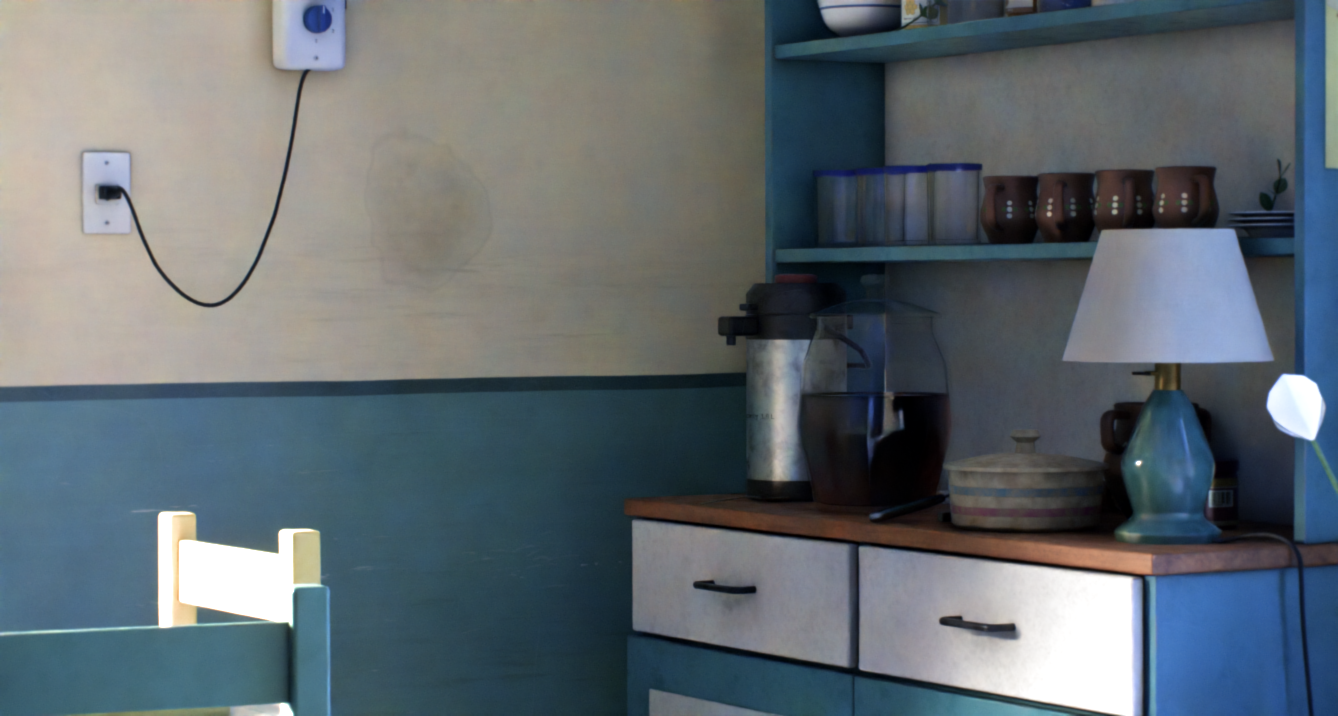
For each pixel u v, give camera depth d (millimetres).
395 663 4920
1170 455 3919
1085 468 4113
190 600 3749
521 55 5004
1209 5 4047
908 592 4195
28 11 4618
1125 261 3899
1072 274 4615
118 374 4694
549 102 5030
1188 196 4179
